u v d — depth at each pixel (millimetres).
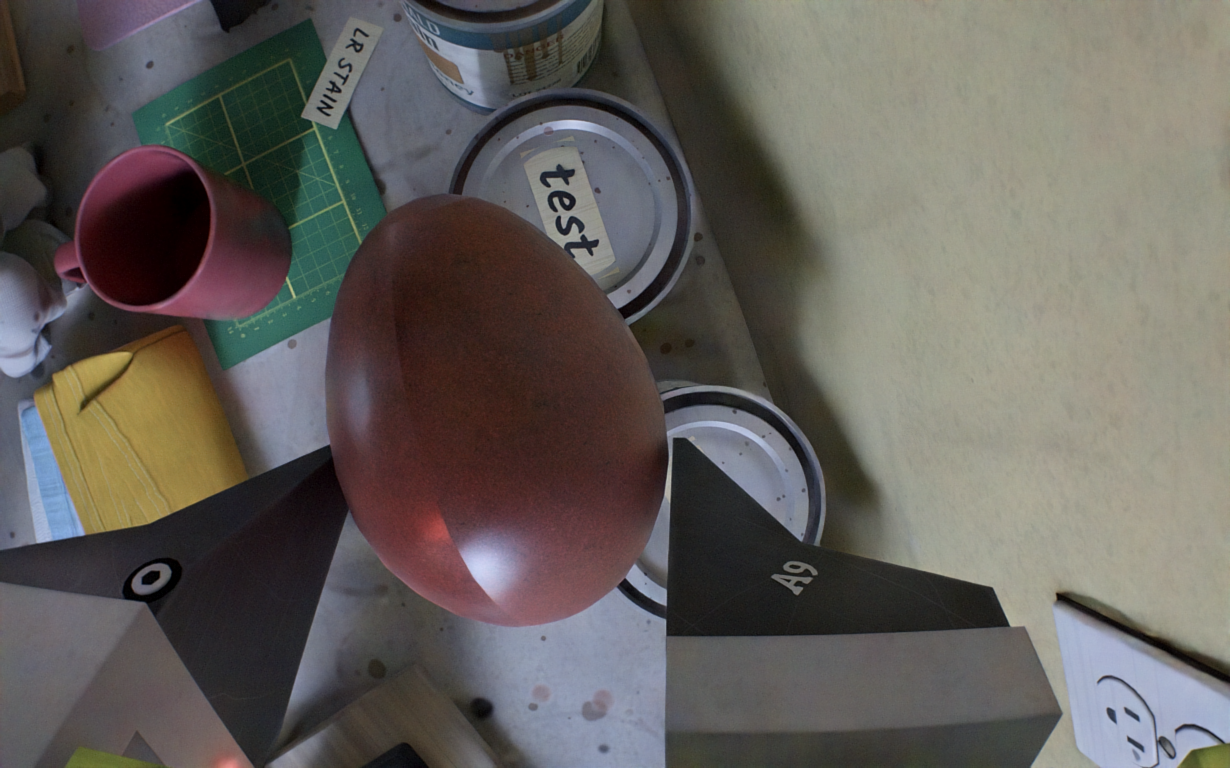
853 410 389
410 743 406
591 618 427
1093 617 214
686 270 418
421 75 395
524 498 100
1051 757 275
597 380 105
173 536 89
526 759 429
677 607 75
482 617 115
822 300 375
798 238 375
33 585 76
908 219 255
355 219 394
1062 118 158
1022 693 60
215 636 85
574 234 294
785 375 499
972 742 59
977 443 264
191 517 95
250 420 399
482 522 99
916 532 358
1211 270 130
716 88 408
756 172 399
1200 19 108
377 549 111
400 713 404
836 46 253
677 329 420
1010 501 252
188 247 381
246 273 340
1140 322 157
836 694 62
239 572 91
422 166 399
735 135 409
